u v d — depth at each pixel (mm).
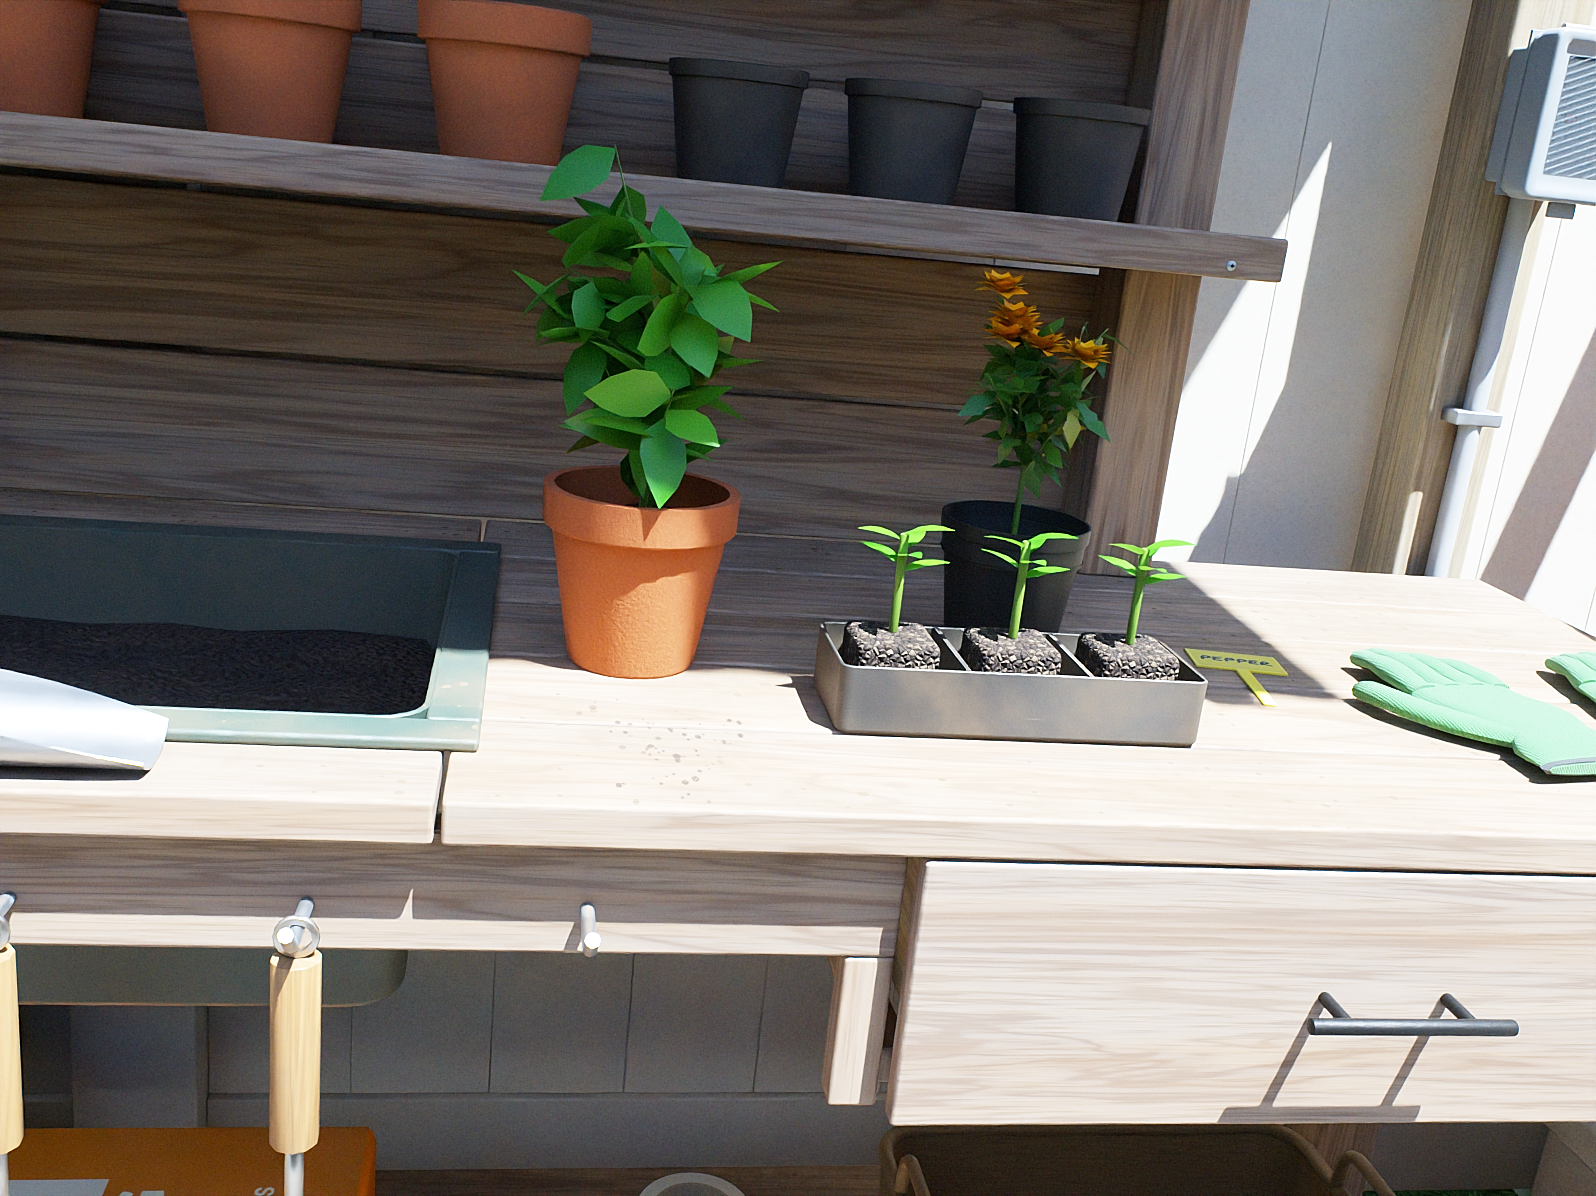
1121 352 1314
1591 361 1640
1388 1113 937
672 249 934
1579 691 1152
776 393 1521
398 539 1230
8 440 1269
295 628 1212
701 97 1141
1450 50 1517
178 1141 1339
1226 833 861
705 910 849
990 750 934
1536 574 1708
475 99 1110
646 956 1688
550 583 1182
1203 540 1636
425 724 863
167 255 1245
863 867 856
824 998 1737
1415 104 1528
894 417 1374
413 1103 1687
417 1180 1500
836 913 862
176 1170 1303
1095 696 951
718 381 1341
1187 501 1620
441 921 828
